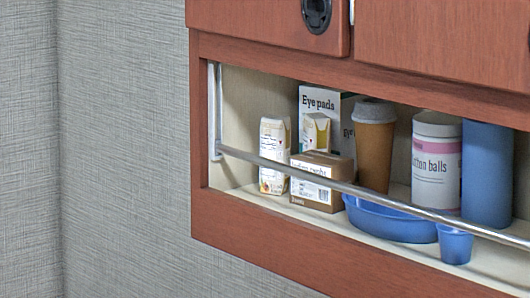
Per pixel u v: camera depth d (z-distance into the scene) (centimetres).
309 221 185.5
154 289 269.7
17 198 295.5
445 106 153.6
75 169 295.6
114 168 280.5
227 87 202.0
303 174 181.8
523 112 142.9
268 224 185.5
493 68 144.0
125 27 272.9
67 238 301.1
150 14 264.2
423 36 153.5
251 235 189.2
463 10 147.5
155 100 264.7
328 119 198.1
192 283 257.2
